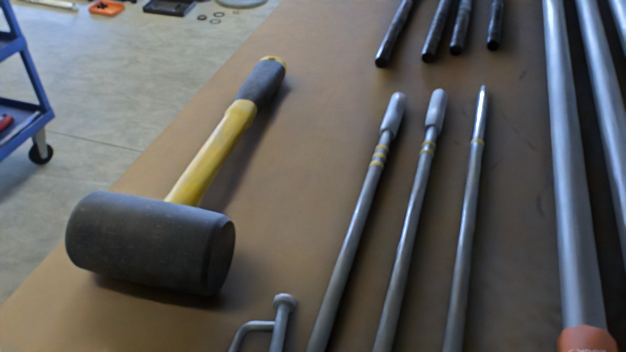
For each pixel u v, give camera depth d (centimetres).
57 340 32.5
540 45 65.0
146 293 35.3
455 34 63.5
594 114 53.4
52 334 32.8
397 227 40.6
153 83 238.1
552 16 65.6
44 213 173.8
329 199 42.8
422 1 74.6
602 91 52.4
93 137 206.2
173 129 49.7
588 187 44.7
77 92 230.8
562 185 41.4
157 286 33.6
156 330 33.2
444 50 63.3
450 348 31.5
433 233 40.2
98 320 33.6
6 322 33.4
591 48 59.8
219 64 252.9
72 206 176.7
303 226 40.4
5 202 177.3
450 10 72.4
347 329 33.6
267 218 41.0
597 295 33.0
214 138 43.7
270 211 41.6
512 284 36.7
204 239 32.0
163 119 216.7
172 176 44.5
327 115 52.1
